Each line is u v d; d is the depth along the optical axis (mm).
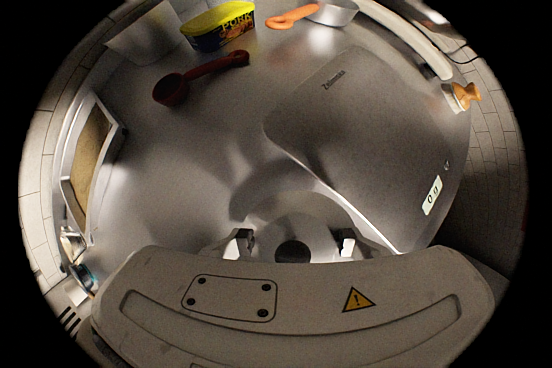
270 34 124
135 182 152
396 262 55
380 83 120
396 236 150
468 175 436
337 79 120
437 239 1229
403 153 134
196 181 155
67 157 107
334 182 137
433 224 177
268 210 131
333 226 115
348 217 119
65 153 97
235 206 161
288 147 131
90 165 133
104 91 118
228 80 137
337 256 111
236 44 126
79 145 121
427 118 126
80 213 137
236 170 155
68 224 158
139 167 150
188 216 161
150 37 68
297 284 54
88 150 126
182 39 114
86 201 136
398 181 139
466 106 98
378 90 122
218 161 153
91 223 134
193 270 62
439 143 132
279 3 103
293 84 141
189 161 152
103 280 185
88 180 137
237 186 158
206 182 156
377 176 138
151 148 147
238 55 131
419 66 127
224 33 103
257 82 139
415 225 150
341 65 116
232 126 147
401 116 127
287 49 131
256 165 155
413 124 128
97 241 166
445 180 142
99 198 140
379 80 119
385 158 135
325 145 132
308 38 126
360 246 90
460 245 855
